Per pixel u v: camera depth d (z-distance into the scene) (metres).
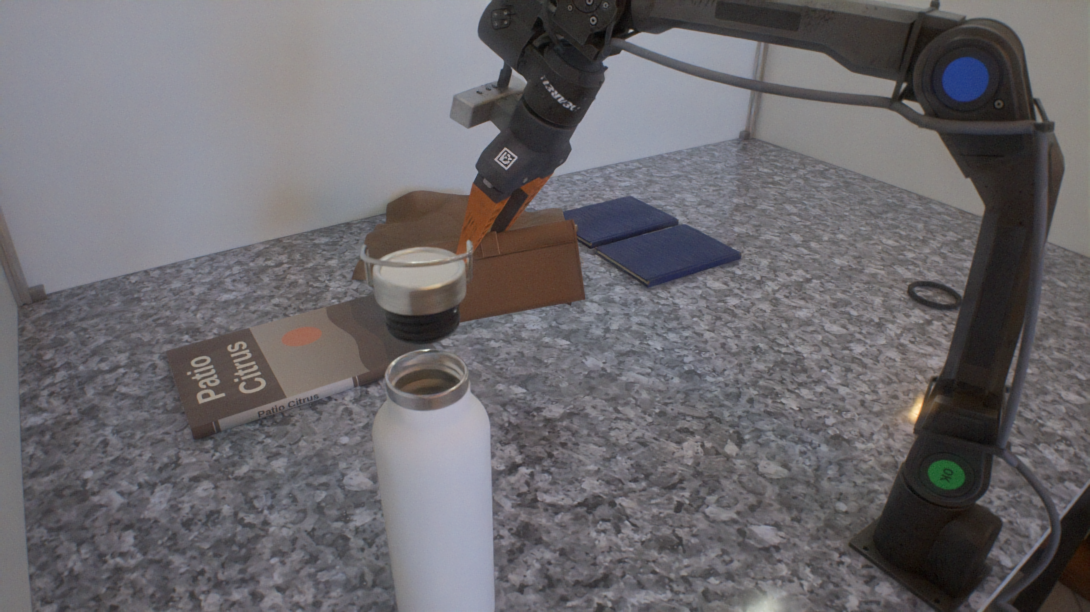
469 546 0.447
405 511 0.423
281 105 1.034
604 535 0.601
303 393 0.742
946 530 0.525
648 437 0.716
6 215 0.873
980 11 1.179
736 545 0.593
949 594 0.535
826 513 0.625
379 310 0.897
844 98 0.443
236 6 0.938
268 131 1.039
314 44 1.024
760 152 1.589
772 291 0.999
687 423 0.737
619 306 0.951
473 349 0.851
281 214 1.106
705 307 0.954
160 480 0.639
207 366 0.778
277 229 1.113
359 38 1.059
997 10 1.155
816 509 0.630
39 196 0.888
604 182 1.379
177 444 0.684
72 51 0.842
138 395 0.751
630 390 0.786
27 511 0.594
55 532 0.575
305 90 1.045
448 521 0.426
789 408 0.762
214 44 0.942
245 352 0.805
